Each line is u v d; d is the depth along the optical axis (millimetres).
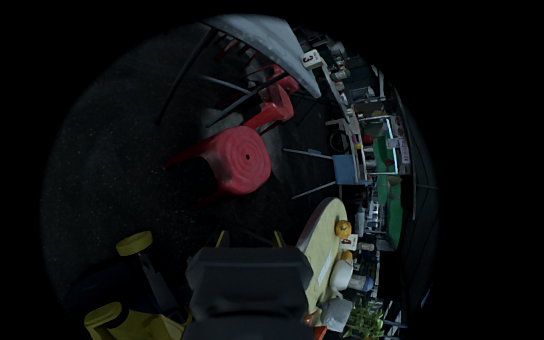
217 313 79
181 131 793
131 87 516
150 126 662
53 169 323
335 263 526
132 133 602
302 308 82
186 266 882
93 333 260
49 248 325
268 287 97
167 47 556
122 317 361
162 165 749
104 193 549
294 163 1638
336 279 447
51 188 329
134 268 506
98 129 463
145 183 697
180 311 646
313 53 277
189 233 890
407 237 2900
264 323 56
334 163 1175
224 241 174
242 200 1148
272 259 121
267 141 1309
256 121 803
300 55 337
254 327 55
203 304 85
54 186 341
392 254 3683
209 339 52
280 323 57
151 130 672
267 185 1328
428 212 1704
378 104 2141
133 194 658
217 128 957
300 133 1765
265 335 51
